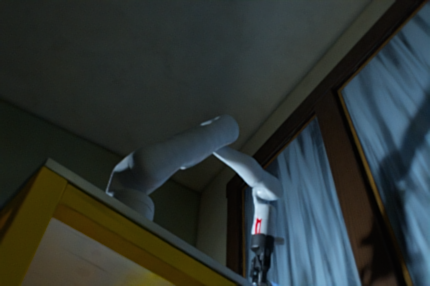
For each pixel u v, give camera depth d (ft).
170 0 8.149
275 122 9.287
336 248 5.827
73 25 8.516
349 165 6.178
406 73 6.267
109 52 8.864
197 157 3.378
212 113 9.747
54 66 9.103
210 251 9.120
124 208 1.749
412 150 5.433
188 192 11.110
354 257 5.234
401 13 6.844
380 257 4.876
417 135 9.684
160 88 9.371
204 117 9.822
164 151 2.970
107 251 1.885
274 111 9.613
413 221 4.900
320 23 8.352
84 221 1.605
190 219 10.475
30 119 9.735
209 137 3.598
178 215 10.335
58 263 1.950
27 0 8.225
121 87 9.383
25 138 9.284
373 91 6.788
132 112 9.790
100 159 10.128
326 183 10.689
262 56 8.826
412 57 6.316
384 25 7.094
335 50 8.391
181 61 8.948
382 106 6.409
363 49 7.326
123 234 1.672
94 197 1.674
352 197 5.791
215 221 9.632
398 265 4.739
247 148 9.985
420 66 6.067
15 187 8.329
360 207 5.559
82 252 1.894
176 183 11.082
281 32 8.489
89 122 10.000
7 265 1.265
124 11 8.309
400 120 5.908
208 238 9.532
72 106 9.732
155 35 8.602
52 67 9.119
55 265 1.960
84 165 9.717
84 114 9.862
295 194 7.385
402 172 10.409
